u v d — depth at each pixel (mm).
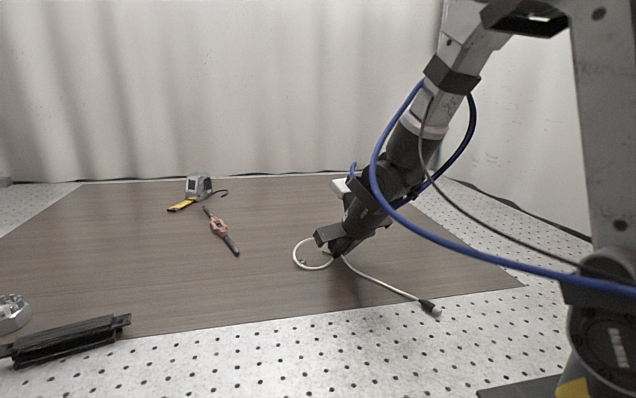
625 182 208
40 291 503
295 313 466
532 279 562
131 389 347
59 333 387
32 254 608
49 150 997
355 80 1134
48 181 1024
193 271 564
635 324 197
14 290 504
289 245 661
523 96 874
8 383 351
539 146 826
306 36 1052
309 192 986
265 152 1161
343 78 1128
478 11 278
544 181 814
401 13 1105
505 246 677
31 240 660
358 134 1210
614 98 207
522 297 514
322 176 1159
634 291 187
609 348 211
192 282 533
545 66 816
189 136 1084
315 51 1072
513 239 225
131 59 974
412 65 1165
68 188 979
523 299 509
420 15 1111
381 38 1122
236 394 344
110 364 377
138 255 612
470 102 403
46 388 347
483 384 362
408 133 373
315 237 519
